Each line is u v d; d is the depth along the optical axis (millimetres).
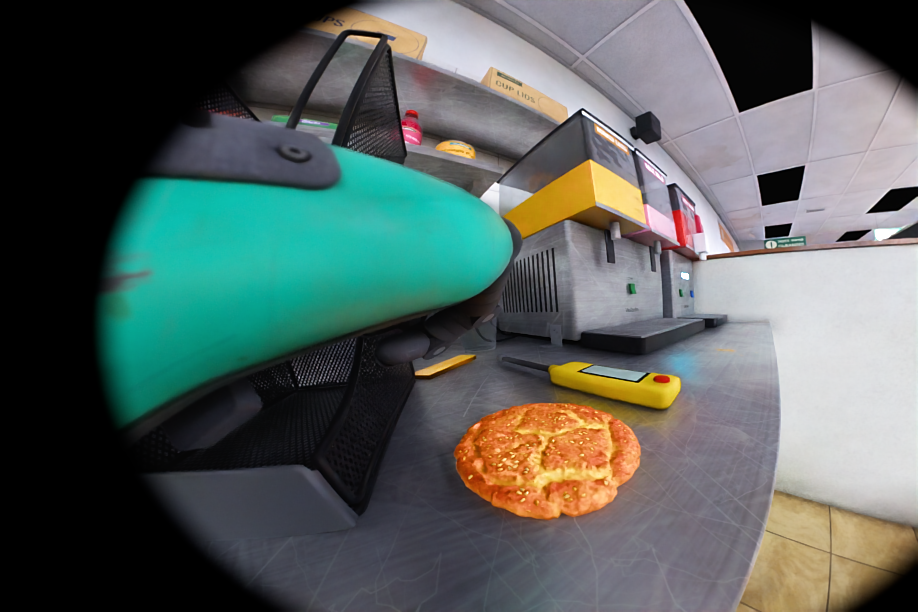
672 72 666
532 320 454
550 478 70
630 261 461
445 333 104
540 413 125
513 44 450
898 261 280
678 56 537
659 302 570
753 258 583
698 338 395
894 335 313
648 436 106
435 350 105
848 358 410
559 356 314
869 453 332
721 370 201
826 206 2059
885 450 298
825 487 406
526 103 378
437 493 64
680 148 1503
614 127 1003
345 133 54
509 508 56
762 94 679
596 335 337
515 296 491
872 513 262
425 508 55
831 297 433
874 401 348
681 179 1813
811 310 482
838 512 335
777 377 161
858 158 960
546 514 53
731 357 244
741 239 4380
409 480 70
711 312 730
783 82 530
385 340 83
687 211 1828
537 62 559
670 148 1522
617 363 262
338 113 249
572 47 535
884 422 318
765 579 220
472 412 143
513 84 337
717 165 1698
